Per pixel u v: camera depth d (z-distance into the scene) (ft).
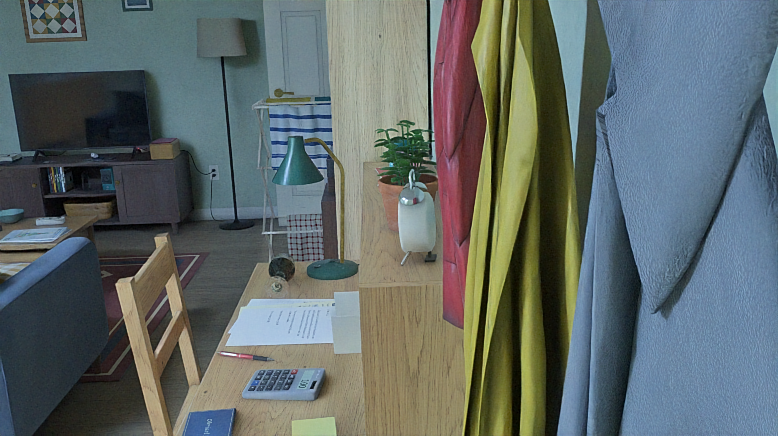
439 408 3.706
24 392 7.669
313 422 4.103
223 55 16.219
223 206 18.367
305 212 17.426
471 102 2.437
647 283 0.806
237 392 4.540
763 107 0.667
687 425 0.798
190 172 18.116
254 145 17.982
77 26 17.088
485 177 1.929
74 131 17.143
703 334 0.763
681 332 0.787
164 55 17.358
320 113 12.144
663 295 0.791
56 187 17.042
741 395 0.720
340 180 6.581
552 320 1.920
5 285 7.922
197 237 16.896
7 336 7.389
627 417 0.889
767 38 0.635
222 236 16.916
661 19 0.778
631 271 0.875
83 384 9.914
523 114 1.704
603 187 0.843
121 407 9.269
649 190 0.798
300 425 4.076
